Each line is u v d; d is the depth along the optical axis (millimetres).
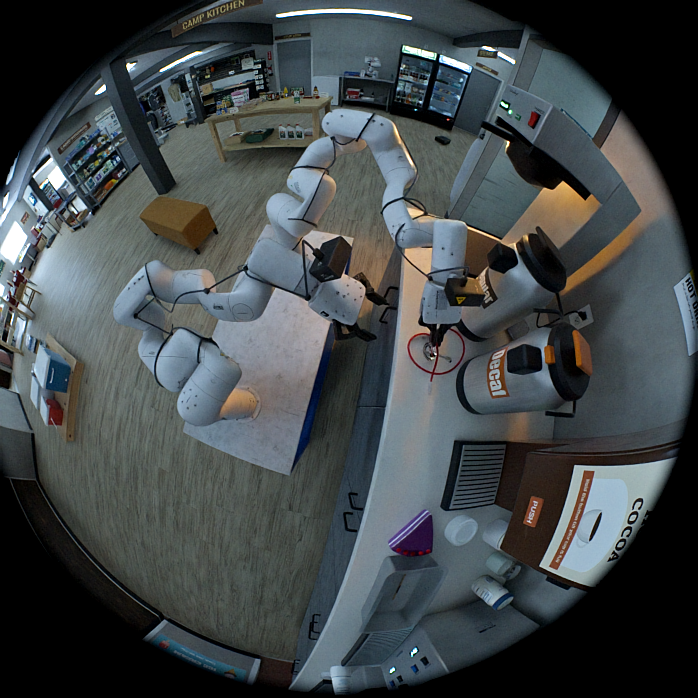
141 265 1730
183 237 1490
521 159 285
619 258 255
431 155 2601
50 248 2139
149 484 1058
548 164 218
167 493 1060
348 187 2111
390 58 2184
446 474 463
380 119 330
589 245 313
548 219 423
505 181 1272
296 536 1048
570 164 177
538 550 105
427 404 528
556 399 246
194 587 702
